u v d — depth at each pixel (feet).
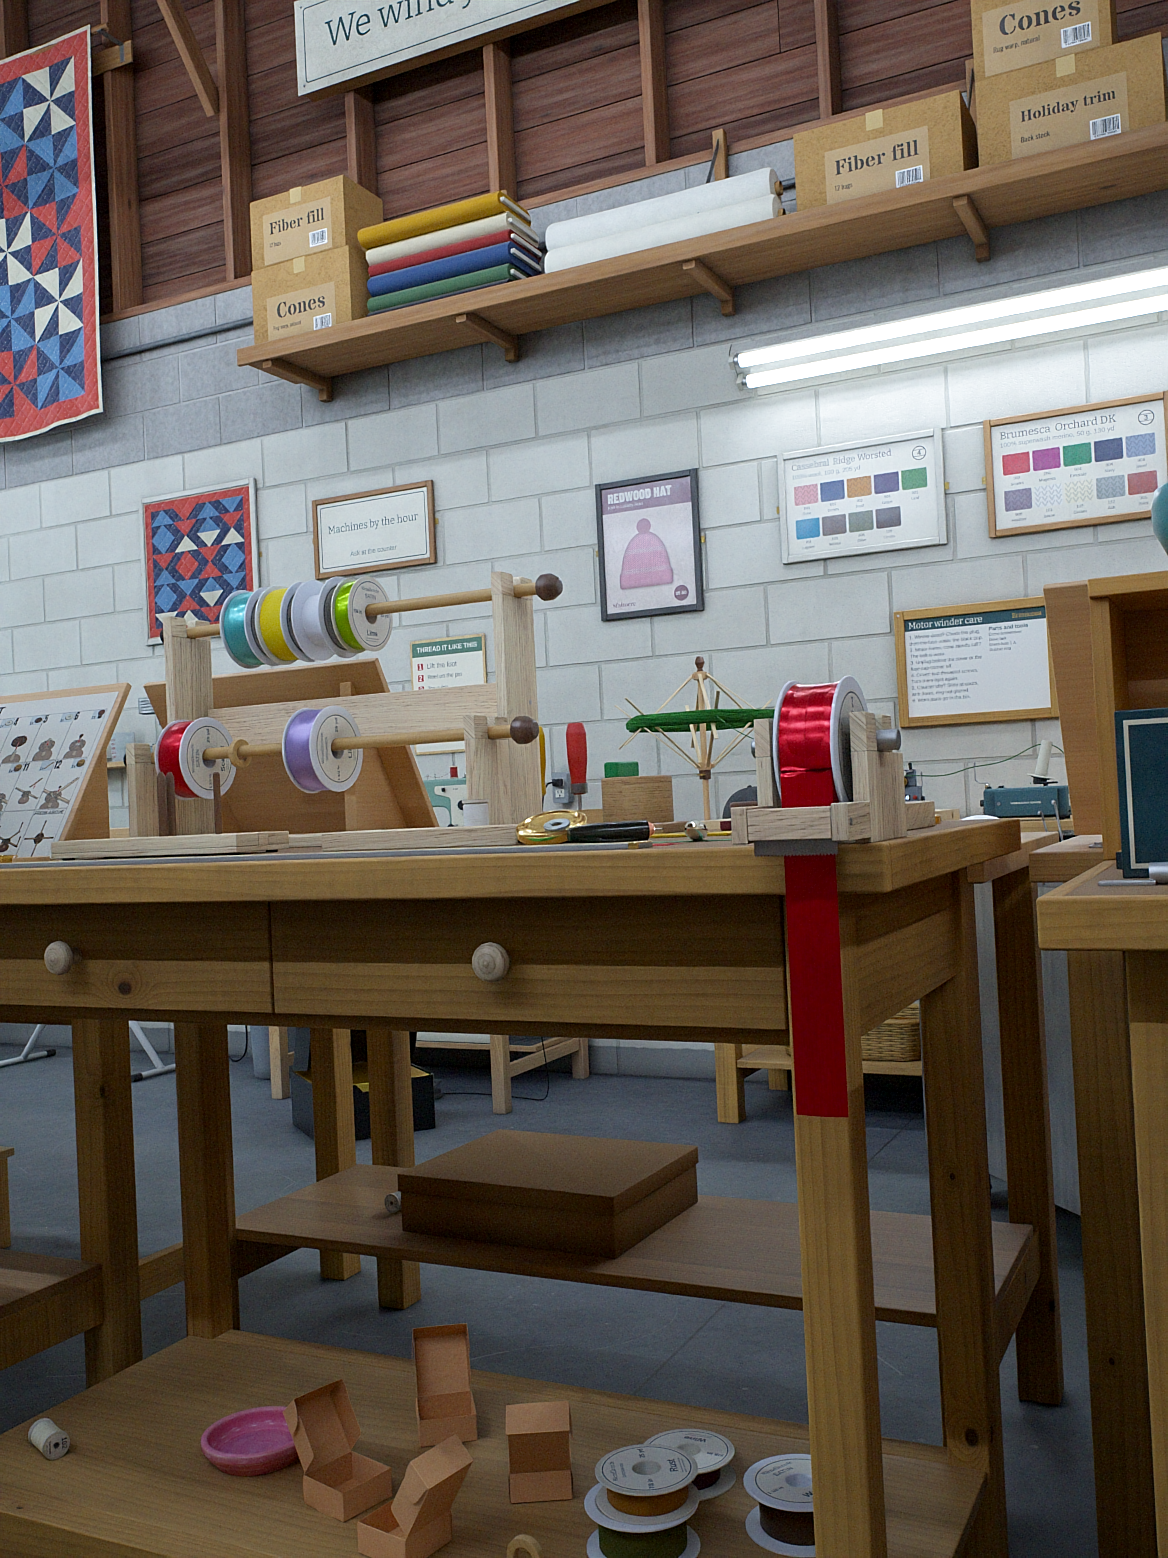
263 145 18.125
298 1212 7.372
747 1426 5.102
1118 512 12.952
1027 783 13.374
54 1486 4.889
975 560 13.592
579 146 16.041
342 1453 4.808
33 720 7.116
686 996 3.582
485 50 16.074
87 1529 4.580
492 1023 3.921
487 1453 4.984
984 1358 4.691
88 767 6.730
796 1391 7.030
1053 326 13.024
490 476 16.069
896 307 13.927
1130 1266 5.013
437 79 16.909
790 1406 6.861
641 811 5.136
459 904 3.891
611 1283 6.173
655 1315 8.161
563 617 15.639
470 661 16.164
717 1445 4.758
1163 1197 3.052
